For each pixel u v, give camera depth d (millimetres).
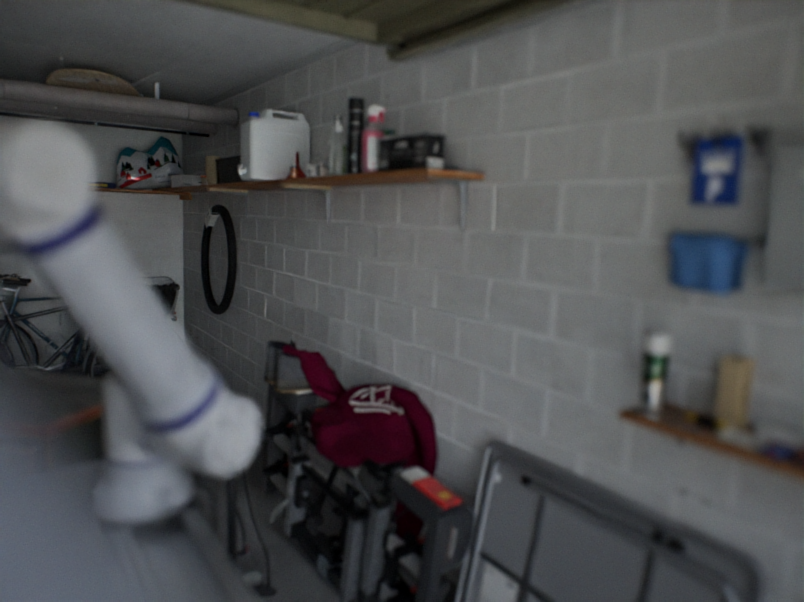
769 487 1376
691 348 1515
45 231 863
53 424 1750
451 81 2236
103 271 935
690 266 1432
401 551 2077
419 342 2479
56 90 3482
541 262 1912
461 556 2076
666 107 1540
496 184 2061
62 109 3895
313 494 3319
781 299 1336
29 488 178
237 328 4310
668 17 1524
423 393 2473
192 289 5225
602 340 1734
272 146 3053
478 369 2184
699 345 1498
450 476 2350
